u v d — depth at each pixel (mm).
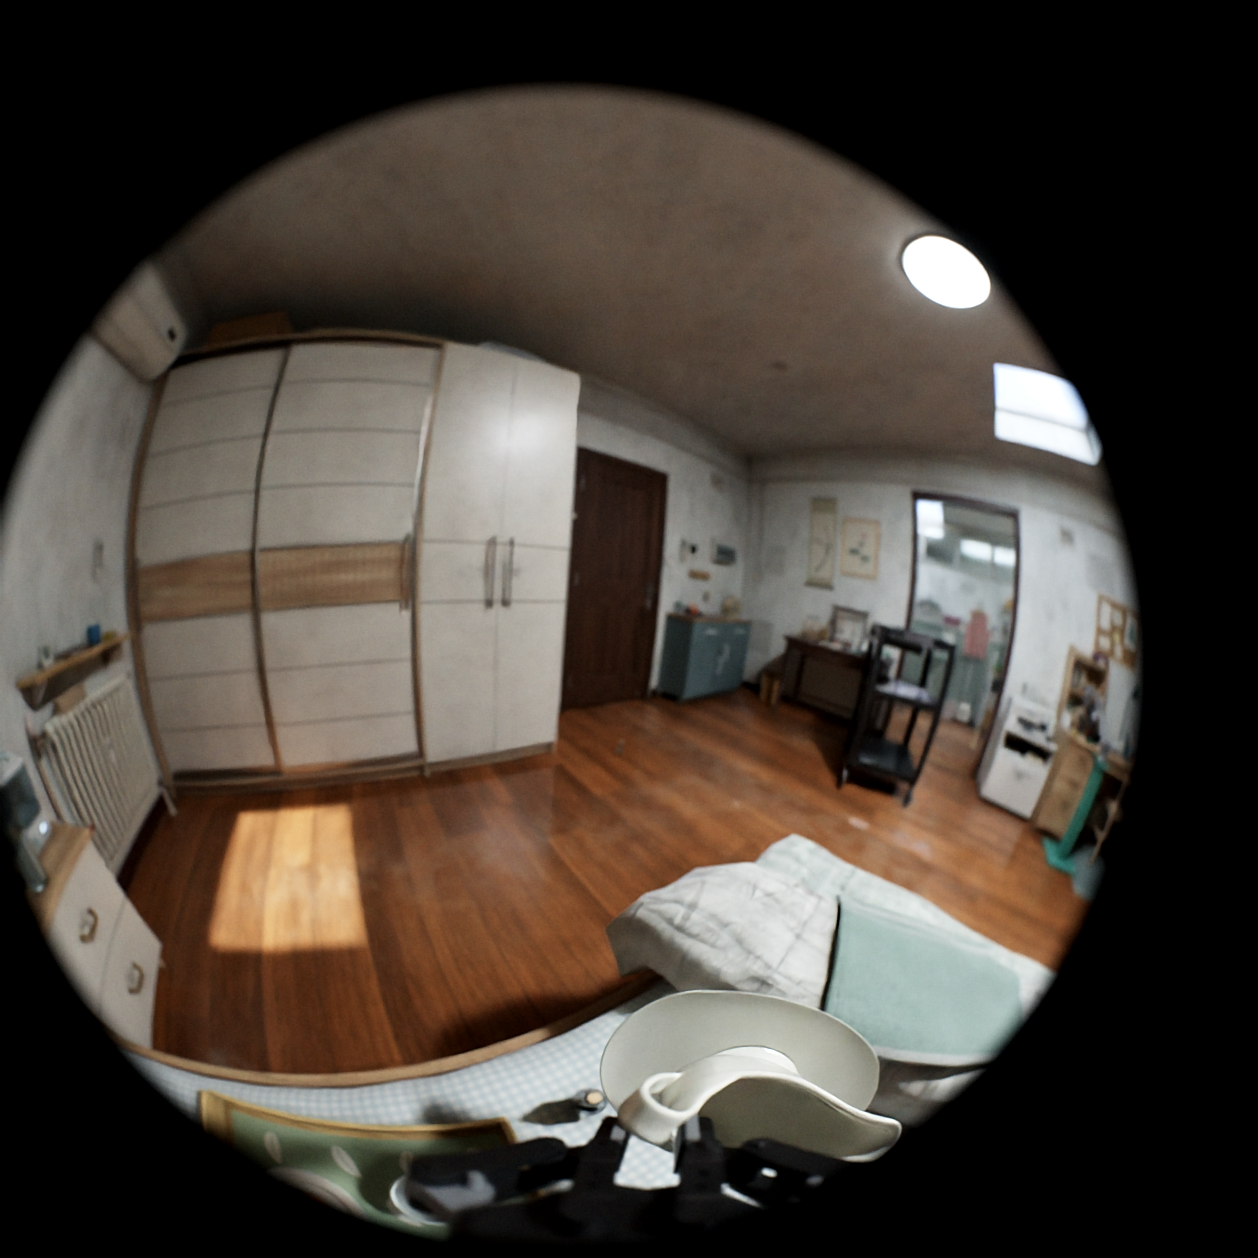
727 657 3447
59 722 301
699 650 3177
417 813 1560
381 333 1196
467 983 776
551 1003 739
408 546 1519
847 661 2448
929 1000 140
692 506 3183
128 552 762
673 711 3117
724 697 3571
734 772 2097
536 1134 168
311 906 902
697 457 3074
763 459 3319
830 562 2885
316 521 1306
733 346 1540
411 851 1309
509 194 534
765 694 3430
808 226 381
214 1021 305
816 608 3100
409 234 693
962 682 2988
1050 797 632
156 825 872
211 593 1126
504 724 2044
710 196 425
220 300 554
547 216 686
